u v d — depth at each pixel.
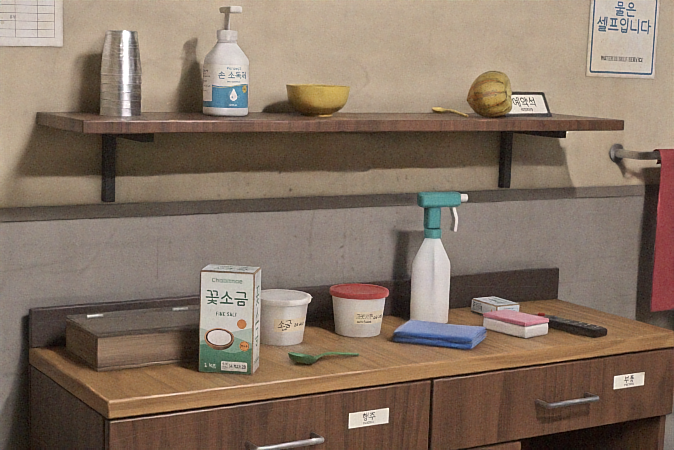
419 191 2.665
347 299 2.394
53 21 2.213
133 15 2.290
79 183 2.279
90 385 2.010
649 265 3.036
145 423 1.966
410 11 2.594
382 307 2.424
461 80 2.683
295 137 2.495
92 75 2.265
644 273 3.031
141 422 1.962
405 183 2.644
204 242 2.419
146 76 2.318
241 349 2.098
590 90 2.871
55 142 2.246
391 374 2.194
